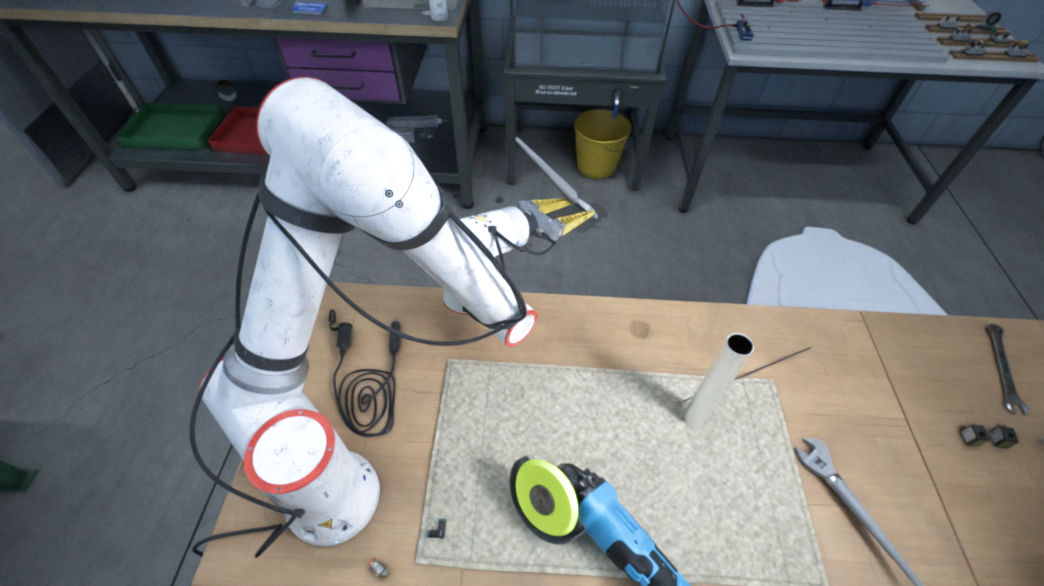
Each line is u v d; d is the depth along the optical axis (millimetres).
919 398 985
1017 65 1954
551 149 2898
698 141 2966
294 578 781
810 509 855
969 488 881
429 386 985
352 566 792
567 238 2466
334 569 789
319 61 2052
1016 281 2340
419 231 572
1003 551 820
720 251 2428
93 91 2776
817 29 2066
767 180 2758
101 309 2165
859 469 898
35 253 2354
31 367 1989
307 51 2023
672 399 972
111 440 1814
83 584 1538
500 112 2969
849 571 798
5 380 1953
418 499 855
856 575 795
